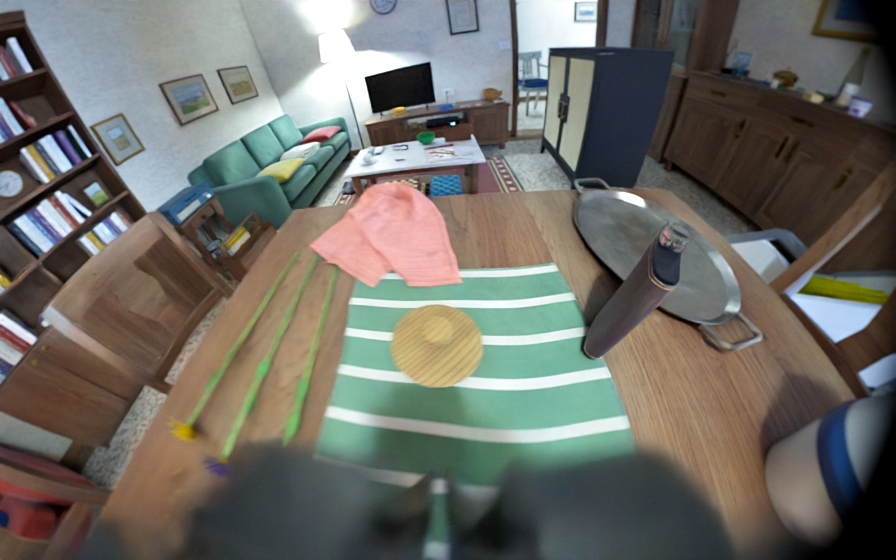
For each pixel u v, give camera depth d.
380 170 1.451
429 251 0.368
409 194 0.475
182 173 1.730
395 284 0.336
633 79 0.767
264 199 1.611
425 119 2.621
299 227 0.546
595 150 1.105
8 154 0.600
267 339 0.323
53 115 0.815
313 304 0.353
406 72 2.139
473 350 0.225
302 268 0.427
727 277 0.145
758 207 0.520
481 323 0.254
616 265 0.236
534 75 3.275
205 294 1.665
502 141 2.147
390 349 0.263
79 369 0.789
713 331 0.119
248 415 0.239
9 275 0.662
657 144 1.297
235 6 2.016
